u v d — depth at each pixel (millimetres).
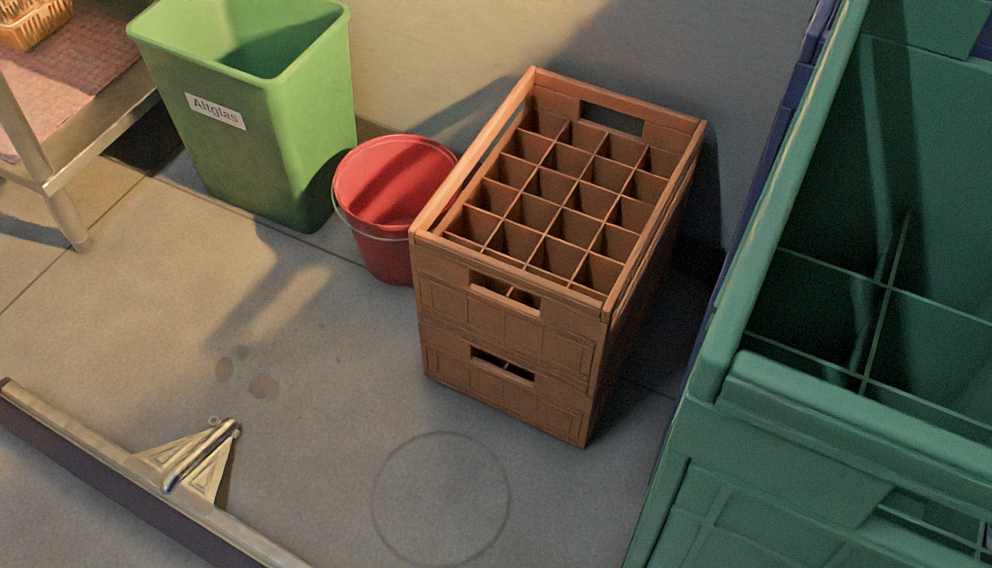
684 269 1571
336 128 1559
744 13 1157
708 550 419
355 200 1556
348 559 1249
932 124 577
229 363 1464
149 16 1445
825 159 639
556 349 1172
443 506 1299
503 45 1401
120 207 1696
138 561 1249
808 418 303
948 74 547
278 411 1404
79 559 1250
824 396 300
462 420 1390
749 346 572
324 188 1607
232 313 1530
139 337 1499
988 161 576
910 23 536
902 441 291
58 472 1338
